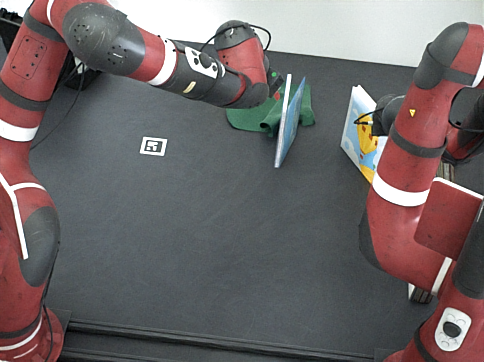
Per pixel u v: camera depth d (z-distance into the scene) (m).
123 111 2.268
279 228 1.990
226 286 1.850
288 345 1.723
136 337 1.728
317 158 2.183
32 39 1.430
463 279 1.336
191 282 1.851
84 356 1.670
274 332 1.768
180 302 1.809
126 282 1.839
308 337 1.765
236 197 2.057
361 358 1.716
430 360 1.480
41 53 1.444
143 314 1.779
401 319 1.818
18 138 1.511
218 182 2.091
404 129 1.366
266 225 1.994
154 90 2.346
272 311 1.808
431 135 1.348
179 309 1.795
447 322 1.410
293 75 2.444
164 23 2.496
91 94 2.312
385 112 1.706
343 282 1.882
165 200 2.032
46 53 1.448
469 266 1.310
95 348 1.709
